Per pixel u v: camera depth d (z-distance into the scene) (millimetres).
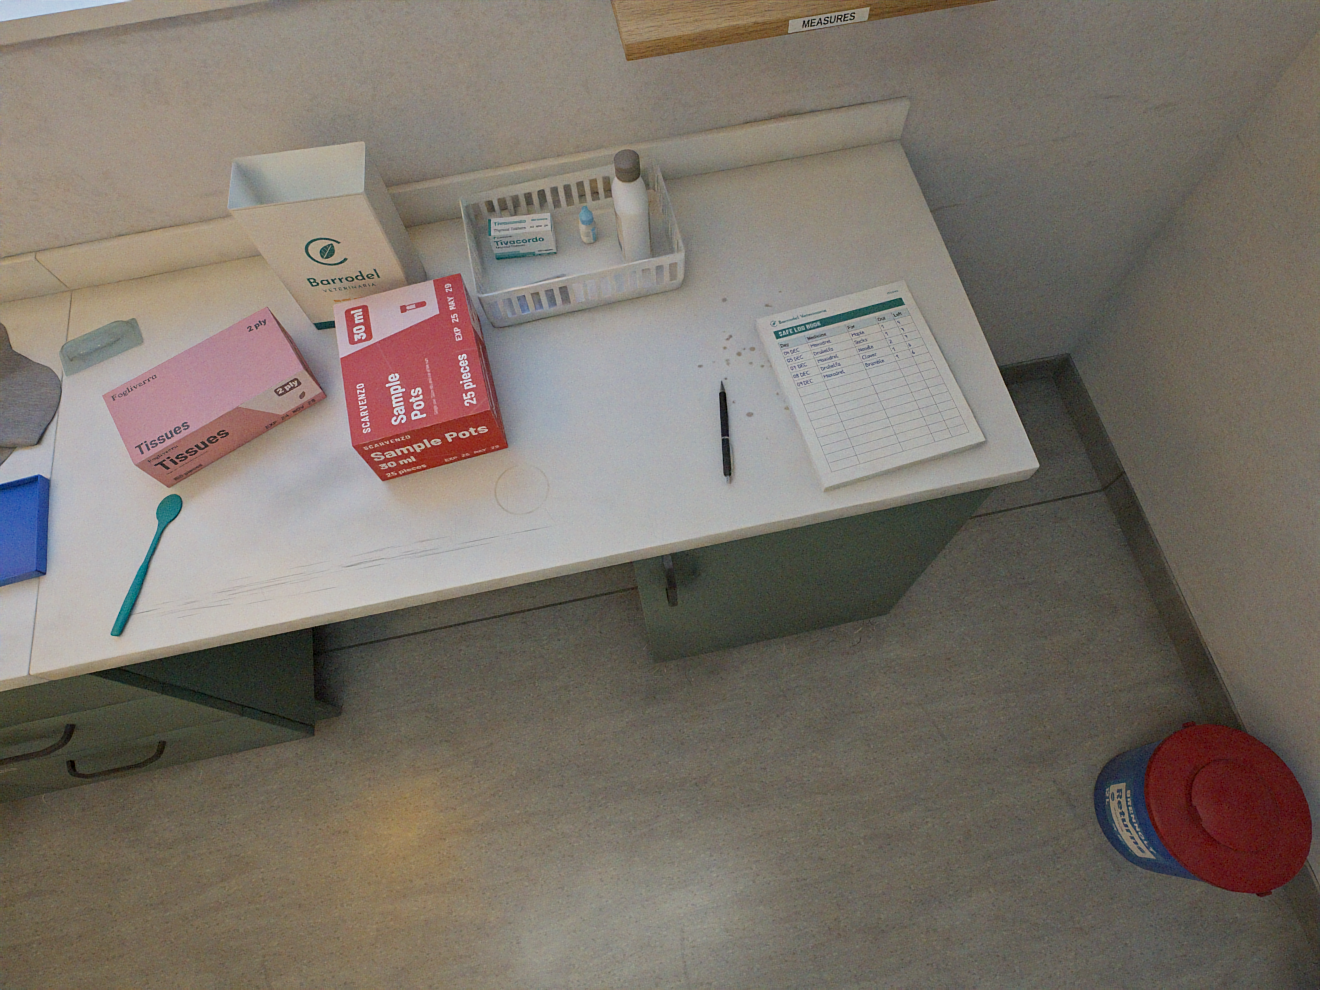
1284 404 1388
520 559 963
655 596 1230
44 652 935
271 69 924
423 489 1003
